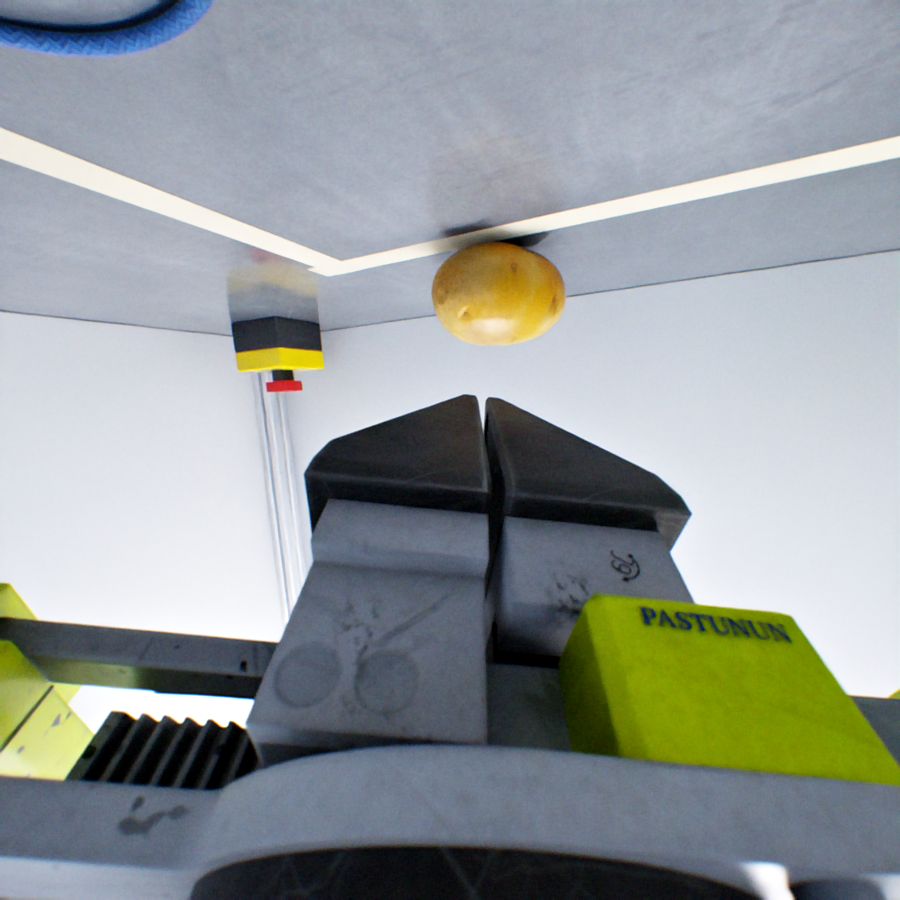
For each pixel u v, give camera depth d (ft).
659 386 1.330
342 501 0.190
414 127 0.462
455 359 1.589
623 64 0.388
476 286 0.761
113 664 0.179
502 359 1.517
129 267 0.859
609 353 1.373
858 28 0.363
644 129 0.491
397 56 0.364
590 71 0.395
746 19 0.347
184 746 0.192
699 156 0.559
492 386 1.548
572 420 1.452
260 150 0.487
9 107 0.396
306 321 1.565
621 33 0.354
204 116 0.425
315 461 0.192
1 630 0.185
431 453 0.217
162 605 1.533
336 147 0.490
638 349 1.337
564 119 0.464
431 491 0.187
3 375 1.149
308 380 1.884
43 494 1.226
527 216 0.722
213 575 1.717
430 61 0.371
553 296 0.846
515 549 0.177
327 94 0.404
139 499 1.462
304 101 0.412
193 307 1.238
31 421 1.202
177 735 0.191
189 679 0.184
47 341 1.235
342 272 0.977
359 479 0.184
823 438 1.185
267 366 1.473
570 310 1.400
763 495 1.263
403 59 0.367
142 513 1.471
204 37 0.334
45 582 1.230
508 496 0.190
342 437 0.225
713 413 1.282
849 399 1.150
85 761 0.180
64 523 1.271
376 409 1.764
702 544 1.349
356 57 0.362
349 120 0.444
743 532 1.299
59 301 1.085
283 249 0.806
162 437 1.533
